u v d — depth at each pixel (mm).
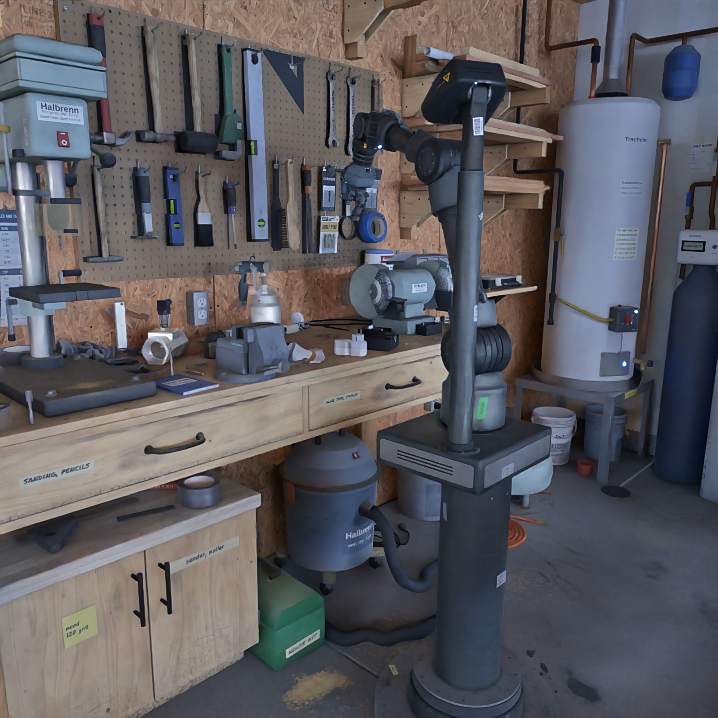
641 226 3161
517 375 3716
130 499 1690
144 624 1539
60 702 1463
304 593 1955
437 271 2379
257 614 1859
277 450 2480
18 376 1458
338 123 2410
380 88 2475
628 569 2474
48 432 1224
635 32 3406
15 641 1368
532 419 3528
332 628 2032
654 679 1883
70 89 1274
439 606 1648
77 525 1562
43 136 1280
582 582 2382
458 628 1604
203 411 1503
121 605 1537
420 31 2687
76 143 1327
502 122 2633
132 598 1555
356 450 2280
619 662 1953
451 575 1590
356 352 1873
